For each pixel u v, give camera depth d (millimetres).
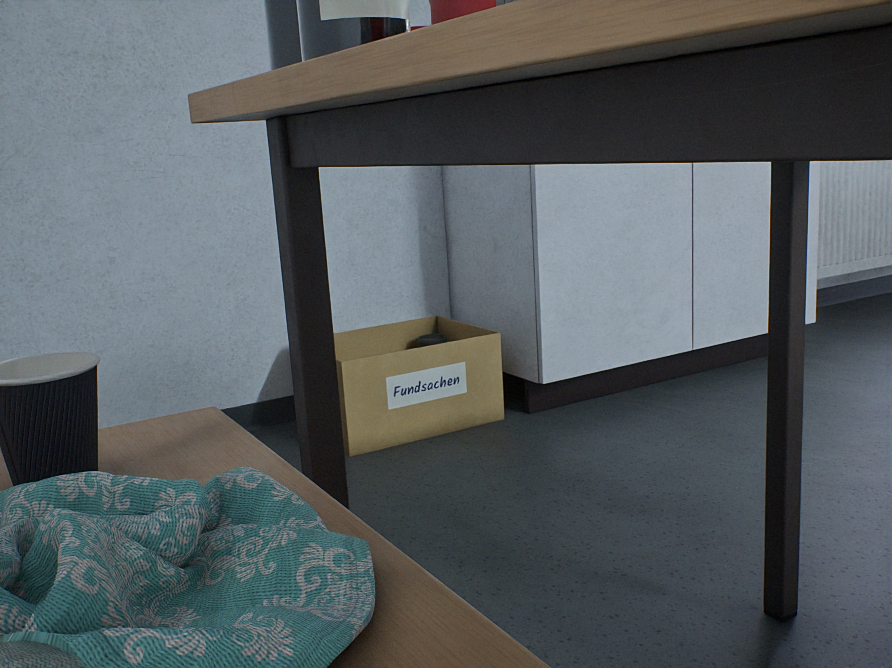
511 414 2267
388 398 2057
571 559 1480
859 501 1634
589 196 2164
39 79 1915
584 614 1310
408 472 1914
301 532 472
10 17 1870
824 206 3038
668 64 386
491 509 1698
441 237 2472
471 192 2321
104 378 2080
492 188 2233
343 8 651
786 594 1249
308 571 451
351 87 521
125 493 474
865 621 1247
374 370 2027
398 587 468
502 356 2321
